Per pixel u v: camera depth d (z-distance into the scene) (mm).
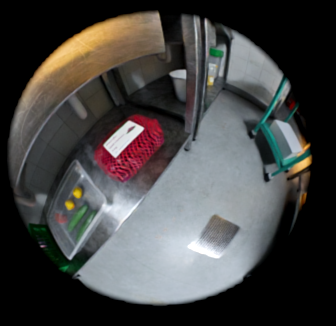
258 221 367
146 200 583
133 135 378
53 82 51
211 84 733
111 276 298
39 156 358
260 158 565
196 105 354
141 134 399
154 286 258
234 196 504
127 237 482
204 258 351
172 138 506
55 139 450
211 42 235
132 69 637
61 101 81
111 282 257
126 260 394
